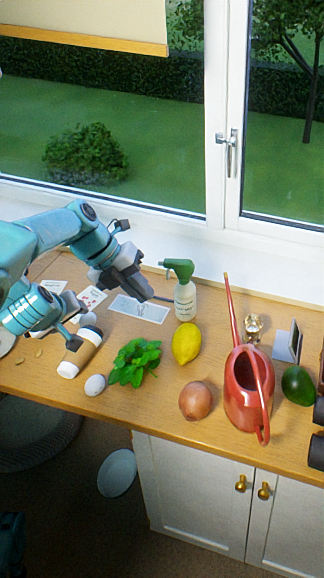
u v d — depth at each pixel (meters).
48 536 1.164
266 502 0.870
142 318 1.003
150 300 1.057
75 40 0.779
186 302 0.965
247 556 1.067
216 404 0.827
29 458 1.263
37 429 1.376
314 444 0.728
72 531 1.179
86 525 1.193
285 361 0.925
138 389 0.843
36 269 1.124
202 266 1.160
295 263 1.202
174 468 0.912
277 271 1.166
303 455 0.756
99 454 1.356
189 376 0.877
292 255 1.217
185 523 1.072
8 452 1.259
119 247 0.713
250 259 1.203
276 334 0.990
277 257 1.220
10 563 1.031
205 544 1.098
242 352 0.866
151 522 1.110
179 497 0.991
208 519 1.019
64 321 0.775
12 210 1.326
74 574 1.096
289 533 0.942
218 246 1.245
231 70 0.980
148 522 1.104
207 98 1.014
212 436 0.773
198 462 0.867
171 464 0.904
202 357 0.920
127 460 1.340
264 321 1.025
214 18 0.907
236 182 1.148
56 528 1.182
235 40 0.940
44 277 1.100
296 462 0.745
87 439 1.394
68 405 0.808
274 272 1.161
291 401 0.840
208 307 1.051
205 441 0.764
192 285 0.976
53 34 0.784
